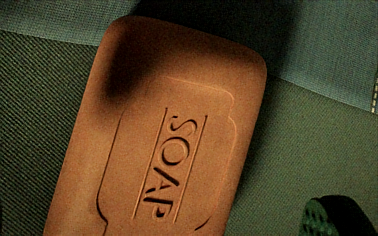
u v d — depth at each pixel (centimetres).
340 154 19.6
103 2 14.6
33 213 14.4
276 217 18.3
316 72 18.4
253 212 17.9
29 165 14.2
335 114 19.3
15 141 14.0
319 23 18.3
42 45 14.2
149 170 13.0
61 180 12.8
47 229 12.7
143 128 12.9
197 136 13.5
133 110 12.7
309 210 10.1
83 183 12.5
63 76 14.5
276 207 18.3
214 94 13.6
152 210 13.2
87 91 13.0
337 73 18.8
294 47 17.8
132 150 12.8
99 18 14.6
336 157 19.5
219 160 14.0
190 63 13.2
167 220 13.4
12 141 14.0
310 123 18.8
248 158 17.6
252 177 17.7
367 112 20.1
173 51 13.1
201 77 13.4
